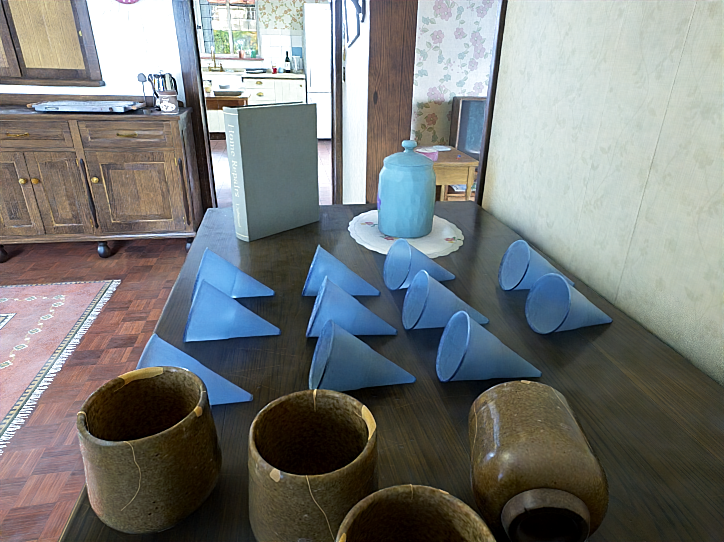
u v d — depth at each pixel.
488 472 0.285
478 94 3.447
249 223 0.772
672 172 0.543
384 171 0.788
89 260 2.978
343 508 0.256
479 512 0.327
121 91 3.060
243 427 0.396
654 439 0.394
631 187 0.606
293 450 0.322
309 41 6.633
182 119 2.880
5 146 2.668
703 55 0.498
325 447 0.327
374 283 0.649
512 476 0.274
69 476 1.484
